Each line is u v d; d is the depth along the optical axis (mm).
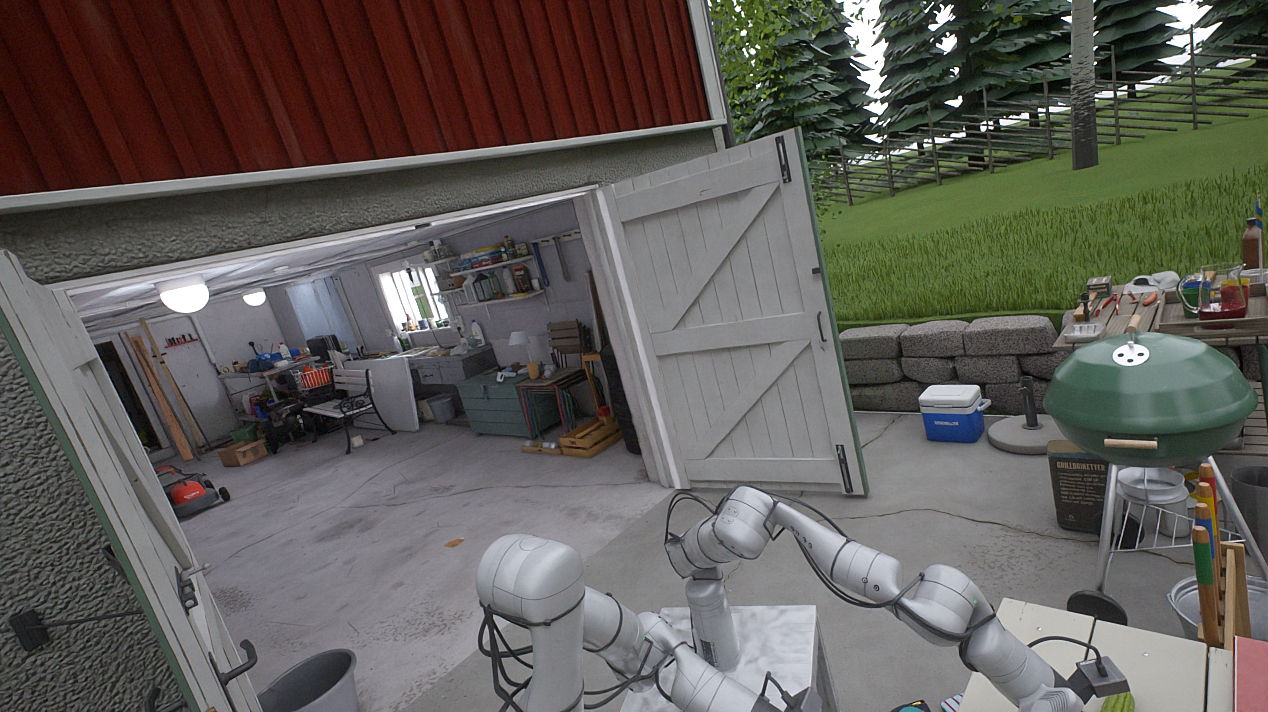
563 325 5291
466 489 4758
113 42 2005
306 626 3426
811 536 1008
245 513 5602
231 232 2219
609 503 3883
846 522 3038
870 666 2177
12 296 1012
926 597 887
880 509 3075
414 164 2622
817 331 3038
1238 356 3041
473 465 5252
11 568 1829
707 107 4187
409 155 2661
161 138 2074
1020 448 3250
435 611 3217
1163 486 2102
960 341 3725
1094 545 2497
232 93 2219
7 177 1830
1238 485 2238
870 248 7856
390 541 4201
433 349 6951
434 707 2542
